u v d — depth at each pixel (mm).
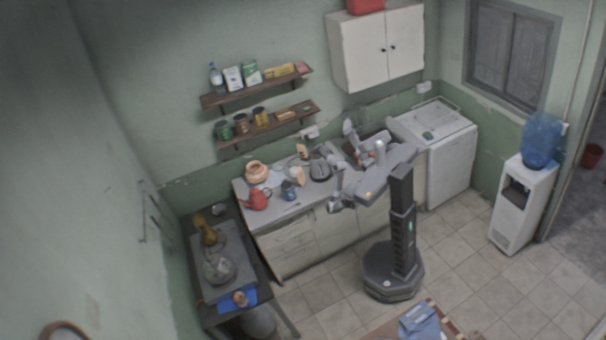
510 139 2753
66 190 912
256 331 2093
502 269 2689
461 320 2346
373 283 2428
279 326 2354
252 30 2106
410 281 2423
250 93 2106
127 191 1560
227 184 2541
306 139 2700
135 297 1102
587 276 2506
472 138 3069
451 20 2837
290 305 2513
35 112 833
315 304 2523
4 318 366
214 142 2316
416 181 2973
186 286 1840
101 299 840
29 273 534
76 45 1381
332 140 2906
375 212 2857
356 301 2541
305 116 2436
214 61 2053
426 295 2555
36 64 902
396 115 3247
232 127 2349
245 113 2244
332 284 2679
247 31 2089
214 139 2306
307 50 2410
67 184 934
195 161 2290
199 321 1724
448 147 2915
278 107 2496
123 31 1623
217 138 2241
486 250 2869
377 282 2431
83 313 696
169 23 1772
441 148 2863
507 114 2682
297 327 2351
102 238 1057
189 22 1842
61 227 790
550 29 2107
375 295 2522
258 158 2601
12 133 659
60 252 726
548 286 2492
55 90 1036
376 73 2512
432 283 2643
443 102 3250
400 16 2381
